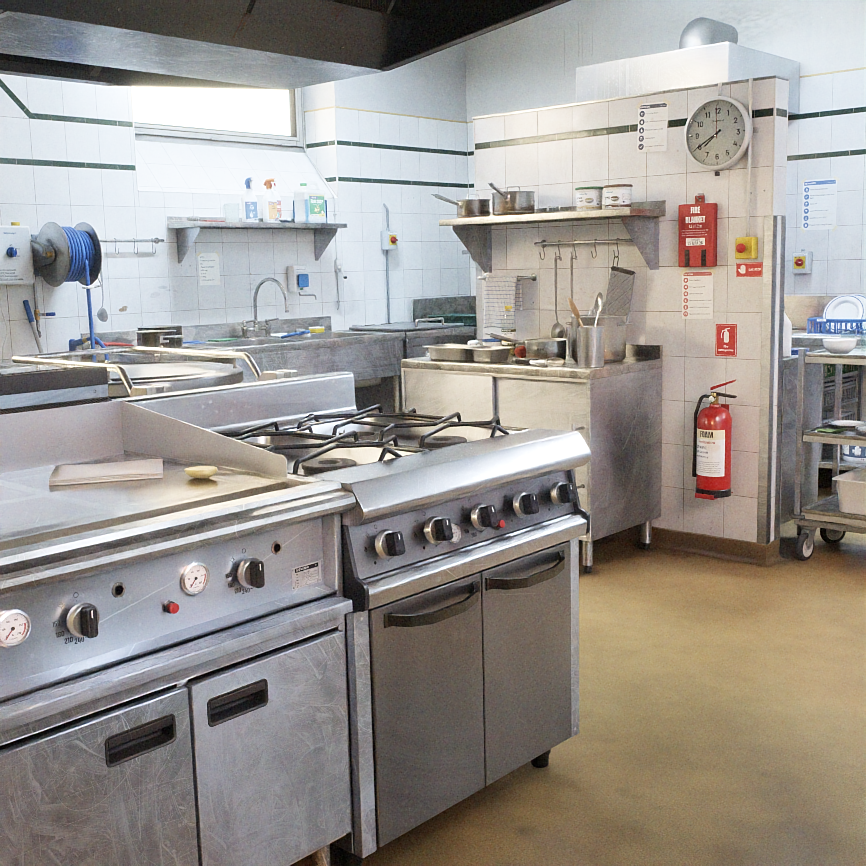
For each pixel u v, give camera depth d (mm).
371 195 7579
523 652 2654
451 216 8213
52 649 1790
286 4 2986
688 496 4959
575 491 2781
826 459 6072
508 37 7908
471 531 2495
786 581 4502
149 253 6306
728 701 3303
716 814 2636
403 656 2332
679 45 6531
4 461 2434
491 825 2611
